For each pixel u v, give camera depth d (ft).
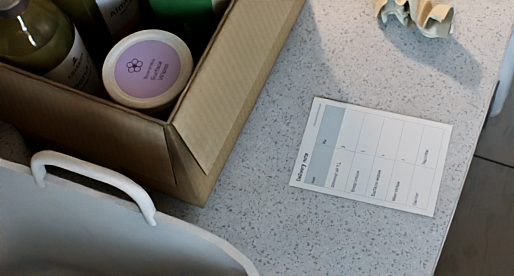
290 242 2.882
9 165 2.322
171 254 2.399
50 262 2.889
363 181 2.949
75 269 2.873
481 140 6.190
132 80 2.558
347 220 2.897
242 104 2.761
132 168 2.685
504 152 6.133
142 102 2.517
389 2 3.141
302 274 2.830
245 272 2.153
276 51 3.139
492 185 6.034
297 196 2.951
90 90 2.852
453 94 3.064
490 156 6.130
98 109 2.474
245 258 2.149
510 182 6.031
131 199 3.002
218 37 2.515
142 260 2.545
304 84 3.136
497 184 6.033
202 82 2.492
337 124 3.052
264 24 2.757
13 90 2.610
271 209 2.939
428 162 2.959
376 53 3.165
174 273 2.530
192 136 2.520
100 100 2.455
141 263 2.571
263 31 2.763
